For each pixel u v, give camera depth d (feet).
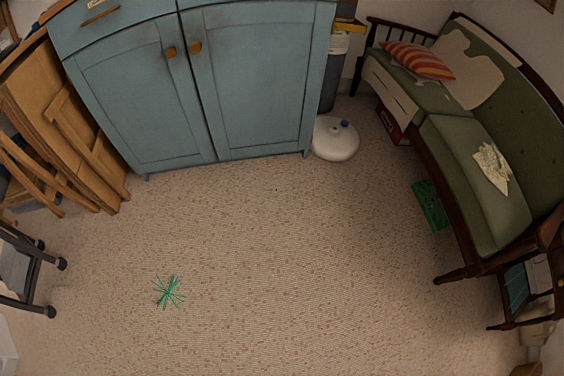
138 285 2.315
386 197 3.100
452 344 1.900
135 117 1.989
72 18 0.786
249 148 2.858
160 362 1.833
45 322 1.636
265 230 2.804
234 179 3.180
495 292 2.195
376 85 3.199
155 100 1.892
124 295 2.216
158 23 1.218
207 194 3.041
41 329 1.529
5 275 1.045
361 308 2.305
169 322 2.126
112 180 2.487
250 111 2.330
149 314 2.142
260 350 2.045
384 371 1.851
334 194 3.101
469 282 2.359
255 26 1.482
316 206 2.998
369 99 4.347
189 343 2.020
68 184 3.034
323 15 1.440
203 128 2.385
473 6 2.091
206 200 2.992
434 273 2.486
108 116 1.842
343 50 2.796
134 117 1.984
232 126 2.476
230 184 3.135
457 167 1.893
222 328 2.157
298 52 1.774
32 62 0.800
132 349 1.853
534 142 1.489
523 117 1.612
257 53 1.723
